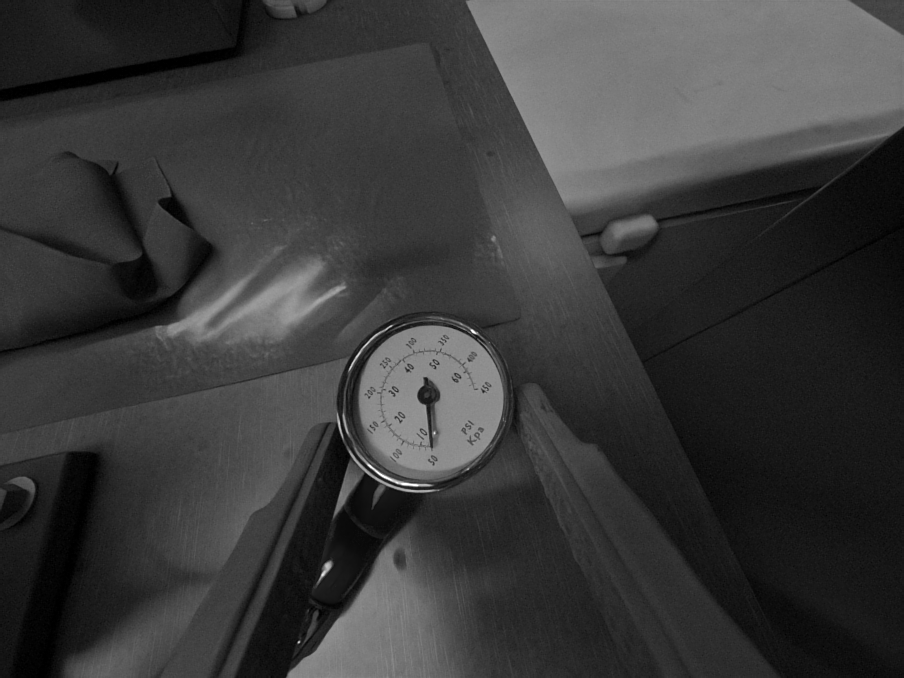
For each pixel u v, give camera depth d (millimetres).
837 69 351
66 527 114
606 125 337
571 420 122
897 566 141
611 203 302
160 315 153
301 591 69
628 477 113
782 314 166
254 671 51
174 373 140
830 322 147
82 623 106
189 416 132
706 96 346
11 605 100
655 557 53
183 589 108
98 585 110
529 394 102
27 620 100
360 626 101
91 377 141
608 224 322
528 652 96
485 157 185
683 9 420
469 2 463
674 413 264
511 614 100
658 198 307
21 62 222
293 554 68
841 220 135
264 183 186
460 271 153
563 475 72
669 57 379
